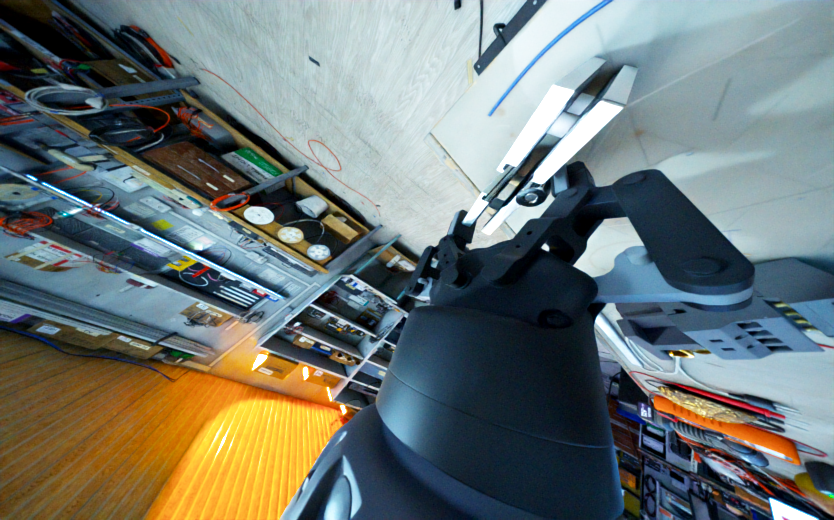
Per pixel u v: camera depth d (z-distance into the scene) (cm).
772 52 8.4
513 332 5.2
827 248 12.8
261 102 126.4
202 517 84.2
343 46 75.9
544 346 5.0
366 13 64.3
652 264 5.5
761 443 40.2
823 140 9.6
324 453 5.8
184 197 142.1
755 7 7.8
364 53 74.6
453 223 15.5
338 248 238.1
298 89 103.7
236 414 142.7
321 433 169.0
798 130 9.7
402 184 130.9
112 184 150.7
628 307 19.3
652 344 17.4
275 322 196.2
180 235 167.2
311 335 181.5
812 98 8.8
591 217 8.5
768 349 14.2
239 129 161.5
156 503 81.2
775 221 12.9
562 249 9.1
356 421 6.5
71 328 123.6
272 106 124.8
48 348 118.2
